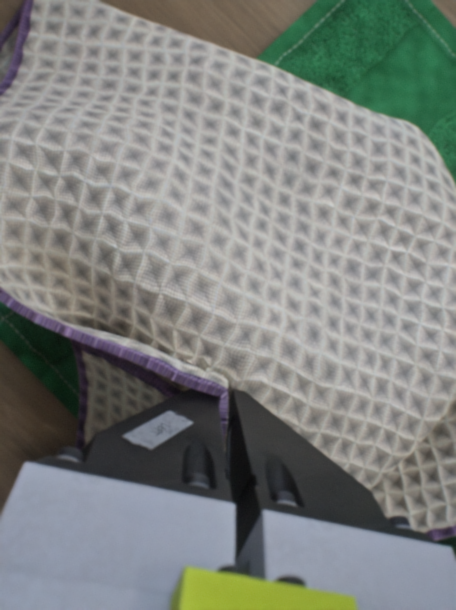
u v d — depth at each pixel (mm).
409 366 192
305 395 174
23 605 76
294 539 99
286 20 225
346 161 201
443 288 201
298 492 116
